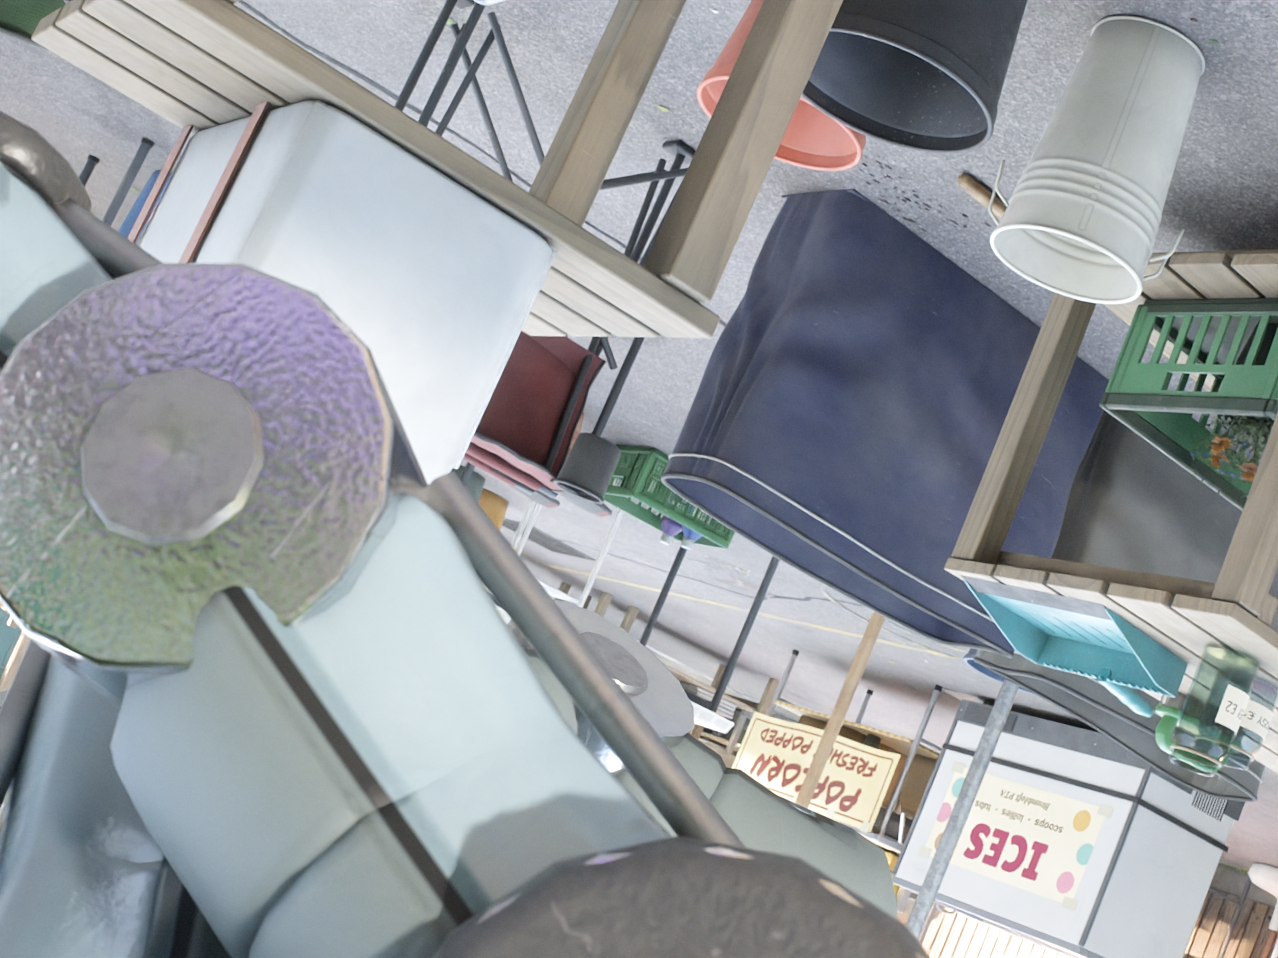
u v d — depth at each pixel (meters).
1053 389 2.467
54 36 1.531
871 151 2.763
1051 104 2.365
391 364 1.436
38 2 2.358
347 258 1.408
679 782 0.076
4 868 0.085
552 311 1.735
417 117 3.505
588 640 0.134
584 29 2.771
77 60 1.575
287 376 0.075
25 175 0.086
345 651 0.072
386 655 0.072
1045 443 3.207
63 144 4.973
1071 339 2.478
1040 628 2.532
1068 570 2.329
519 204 1.480
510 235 1.484
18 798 0.091
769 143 1.592
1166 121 2.035
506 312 1.488
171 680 0.071
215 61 1.419
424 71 3.241
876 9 1.850
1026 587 2.331
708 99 2.312
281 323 0.076
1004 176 2.645
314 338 0.075
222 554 0.072
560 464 2.897
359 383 0.074
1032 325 3.168
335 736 0.069
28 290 0.080
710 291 1.571
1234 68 2.078
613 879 0.064
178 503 0.072
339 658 0.071
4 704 0.099
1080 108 2.045
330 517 0.072
